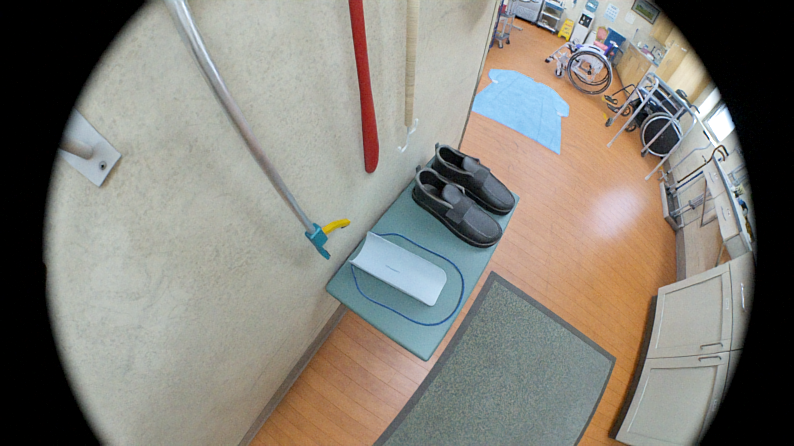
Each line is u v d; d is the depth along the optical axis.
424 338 0.541
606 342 0.898
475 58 0.584
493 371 0.885
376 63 0.297
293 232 0.395
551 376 0.858
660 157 1.472
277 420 0.792
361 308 0.567
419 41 0.332
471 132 1.395
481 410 0.822
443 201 0.572
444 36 0.376
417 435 0.788
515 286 1.026
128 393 0.141
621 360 0.849
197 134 0.151
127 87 0.061
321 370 0.892
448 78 0.533
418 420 0.814
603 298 0.988
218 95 0.124
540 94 1.675
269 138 0.237
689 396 0.328
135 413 0.151
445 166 0.633
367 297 0.571
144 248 0.147
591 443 0.688
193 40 0.073
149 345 0.181
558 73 1.848
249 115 0.192
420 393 0.859
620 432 0.595
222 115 0.164
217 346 0.333
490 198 0.626
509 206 0.627
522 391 0.843
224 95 0.128
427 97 0.513
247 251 0.311
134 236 0.131
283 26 0.145
